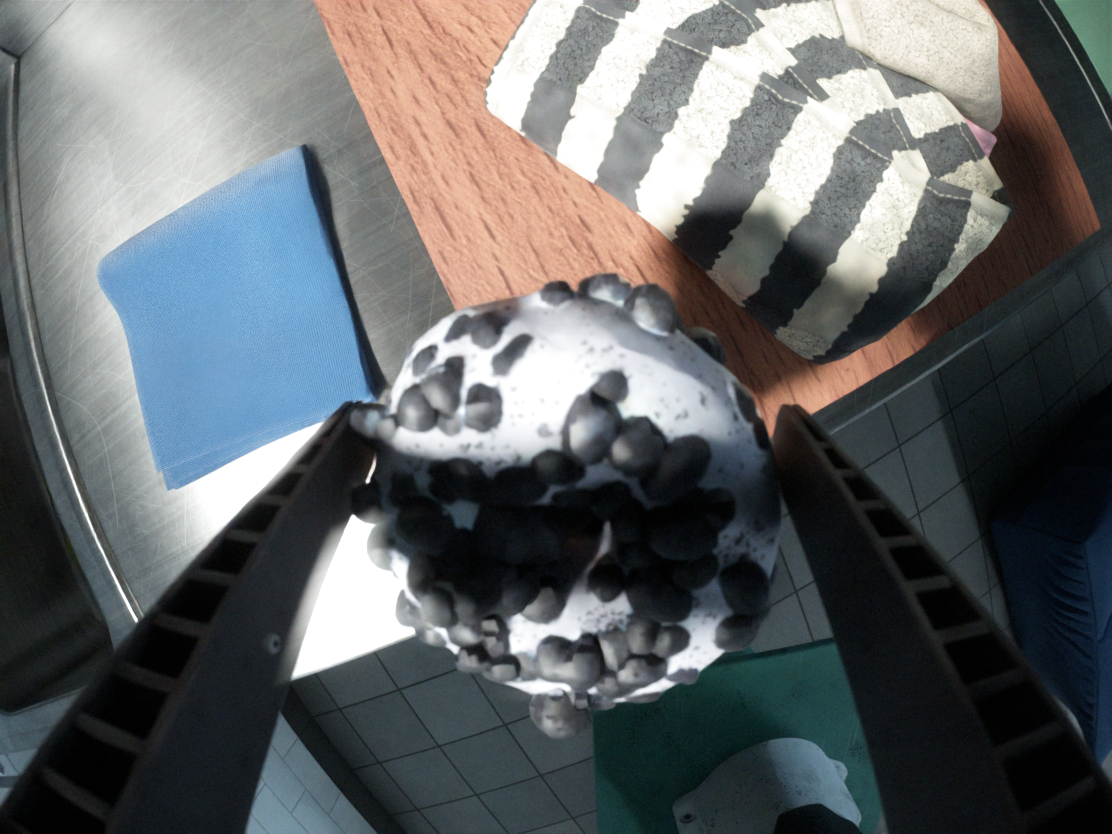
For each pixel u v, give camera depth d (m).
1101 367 1.120
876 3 0.137
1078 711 0.835
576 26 0.169
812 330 0.189
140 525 0.233
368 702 1.188
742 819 0.346
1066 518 0.809
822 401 0.224
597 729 0.410
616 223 0.219
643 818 0.418
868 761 0.415
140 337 0.218
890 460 1.142
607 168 0.188
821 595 0.074
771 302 0.192
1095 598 0.743
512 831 1.215
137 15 0.212
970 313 0.220
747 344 0.222
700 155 0.170
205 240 0.208
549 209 0.219
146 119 0.218
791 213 0.171
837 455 0.080
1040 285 0.221
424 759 1.199
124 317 0.215
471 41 0.214
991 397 1.130
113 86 0.216
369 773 1.205
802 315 0.188
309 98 0.218
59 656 0.361
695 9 0.156
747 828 0.335
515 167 0.218
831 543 0.073
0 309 0.369
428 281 0.224
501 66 0.182
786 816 0.321
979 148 0.152
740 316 0.222
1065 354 1.120
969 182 0.155
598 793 0.415
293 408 0.220
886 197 0.157
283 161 0.210
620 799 0.416
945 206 0.146
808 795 0.339
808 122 0.156
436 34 0.213
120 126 0.218
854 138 0.153
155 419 0.221
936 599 0.054
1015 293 0.222
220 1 0.213
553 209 0.219
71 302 0.225
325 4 0.212
